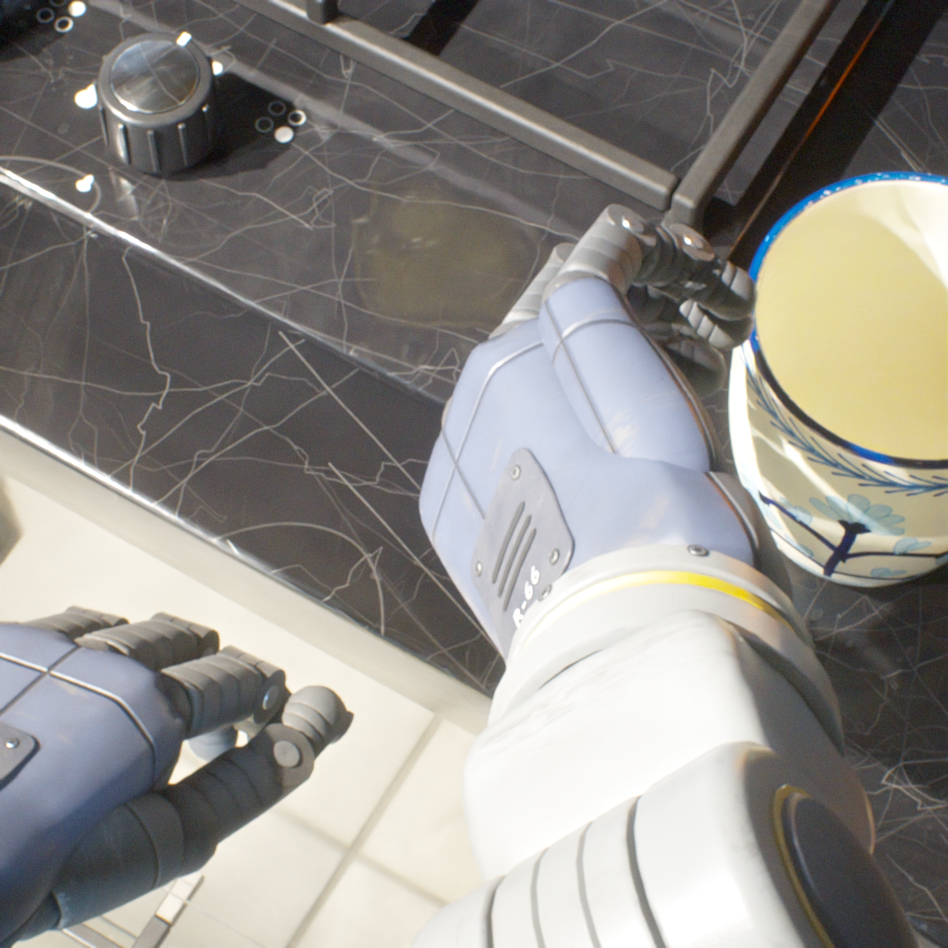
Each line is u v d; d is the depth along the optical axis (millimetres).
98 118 810
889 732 730
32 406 773
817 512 686
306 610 757
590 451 522
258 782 626
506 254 789
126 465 765
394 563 751
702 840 388
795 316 731
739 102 783
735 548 493
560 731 452
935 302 732
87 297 790
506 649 525
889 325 745
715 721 435
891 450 760
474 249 789
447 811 968
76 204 796
